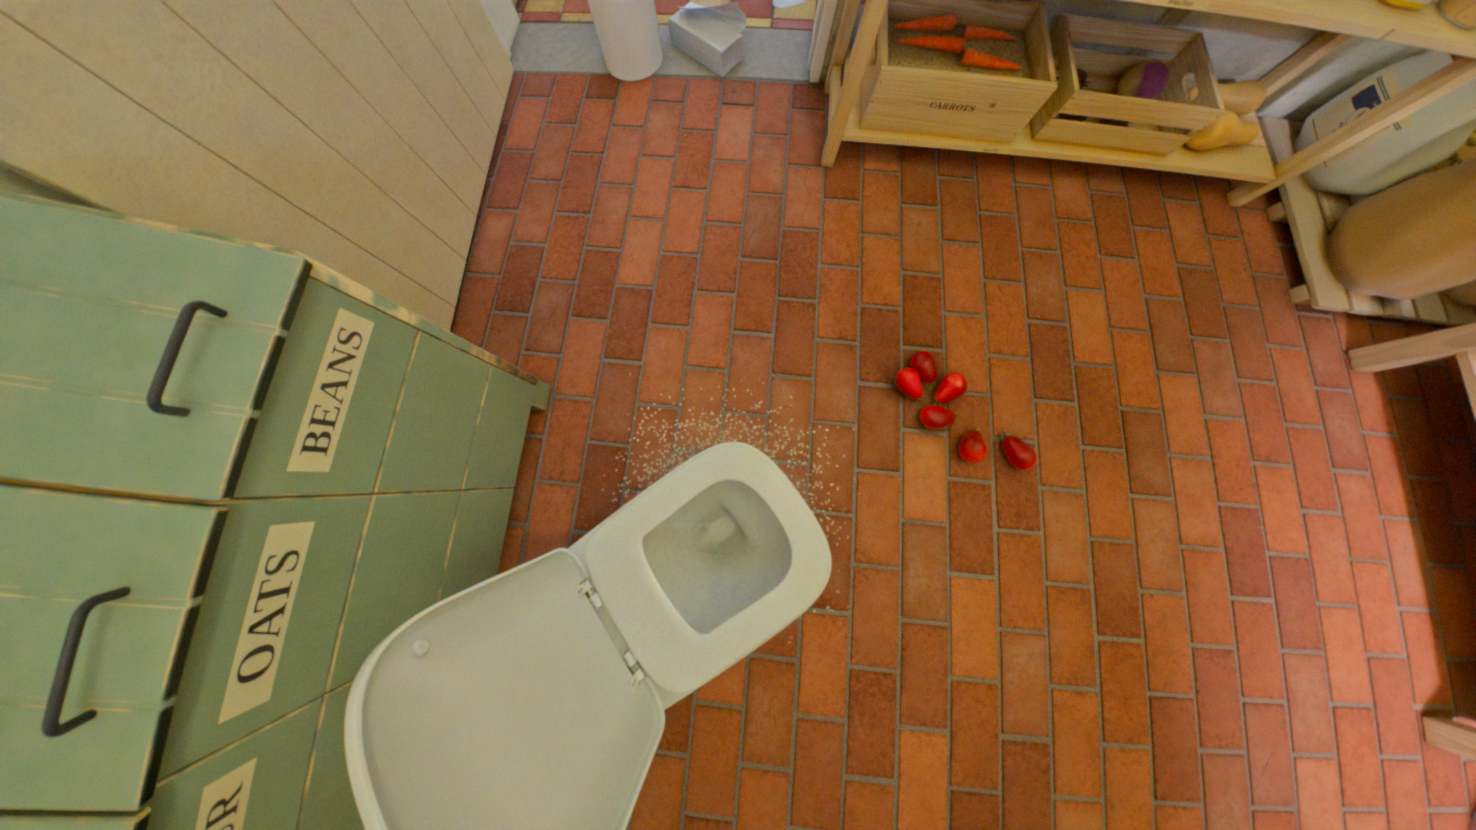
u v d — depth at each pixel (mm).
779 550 716
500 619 441
